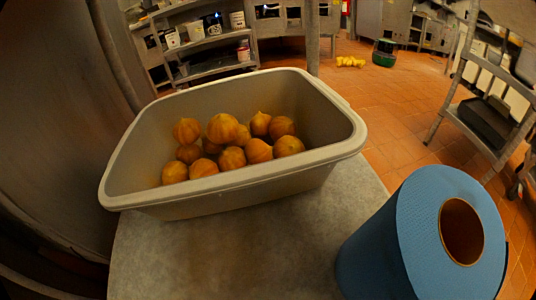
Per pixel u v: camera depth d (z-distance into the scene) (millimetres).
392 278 74
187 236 277
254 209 314
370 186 316
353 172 348
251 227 287
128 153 279
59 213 153
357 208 287
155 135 400
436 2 1782
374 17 2003
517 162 359
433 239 72
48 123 156
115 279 189
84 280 210
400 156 642
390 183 557
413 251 71
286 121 403
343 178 341
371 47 2332
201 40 1016
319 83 348
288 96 481
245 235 277
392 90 1107
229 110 477
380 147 698
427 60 1985
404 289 61
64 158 198
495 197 330
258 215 304
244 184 189
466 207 79
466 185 89
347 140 214
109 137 371
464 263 56
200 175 312
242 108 483
